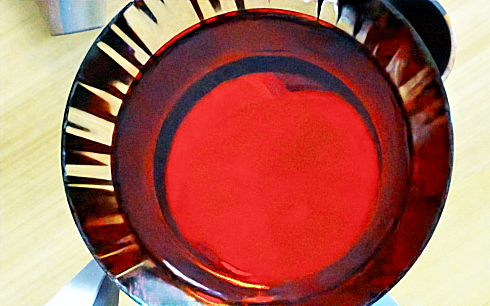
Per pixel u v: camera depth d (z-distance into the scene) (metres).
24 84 0.552
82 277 0.229
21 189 0.552
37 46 0.553
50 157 0.553
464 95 0.567
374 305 0.230
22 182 0.552
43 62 0.553
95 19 0.530
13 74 0.552
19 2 0.553
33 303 0.552
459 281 1.317
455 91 0.567
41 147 0.553
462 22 0.567
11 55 0.552
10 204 0.551
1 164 0.551
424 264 1.314
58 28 0.529
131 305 0.555
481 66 0.568
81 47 0.554
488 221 1.320
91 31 0.555
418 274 1.314
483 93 0.568
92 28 0.530
